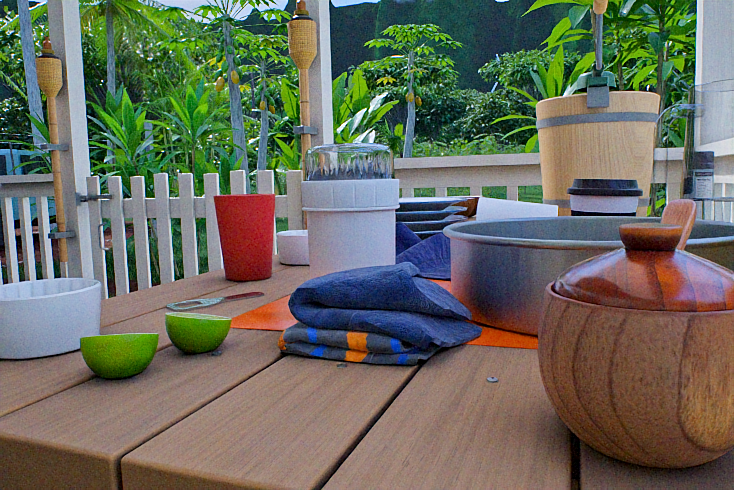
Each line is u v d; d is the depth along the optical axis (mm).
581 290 240
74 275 2603
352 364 385
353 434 279
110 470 263
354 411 306
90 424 297
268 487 233
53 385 357
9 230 2771
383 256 581
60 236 2497
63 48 2481
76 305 427
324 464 249
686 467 236
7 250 2781
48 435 284
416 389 336
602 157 1247
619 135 1234
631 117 1227
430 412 302
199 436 280
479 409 304
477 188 1945
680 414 214
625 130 1232
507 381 345
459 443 265
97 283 460
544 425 282
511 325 445
